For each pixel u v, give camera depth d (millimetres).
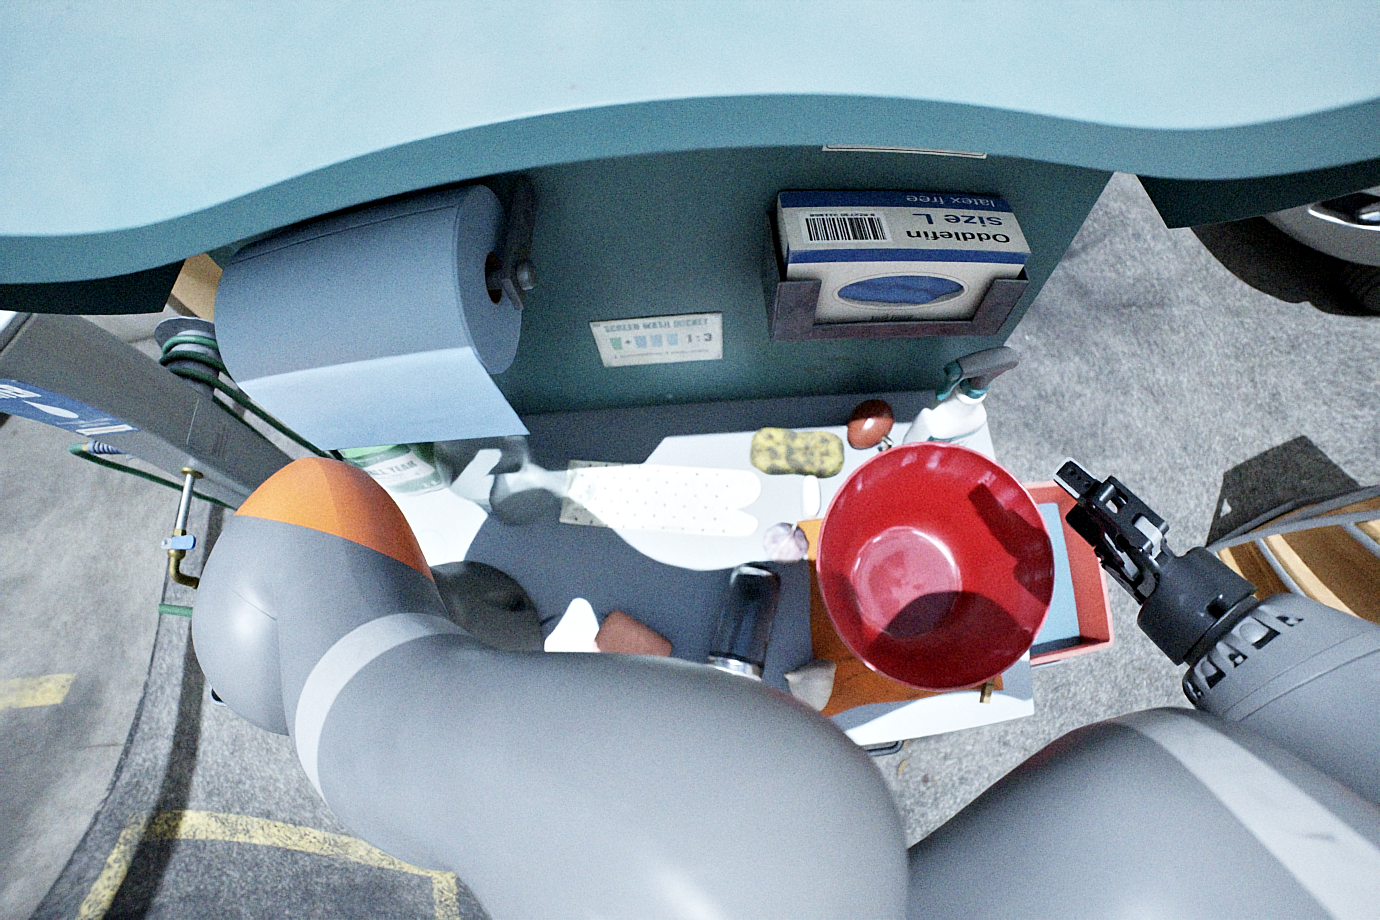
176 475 910
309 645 271
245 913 1351
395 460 725
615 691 166
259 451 1034
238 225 200
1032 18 179
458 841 152
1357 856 145
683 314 662
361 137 184
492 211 439
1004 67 175
